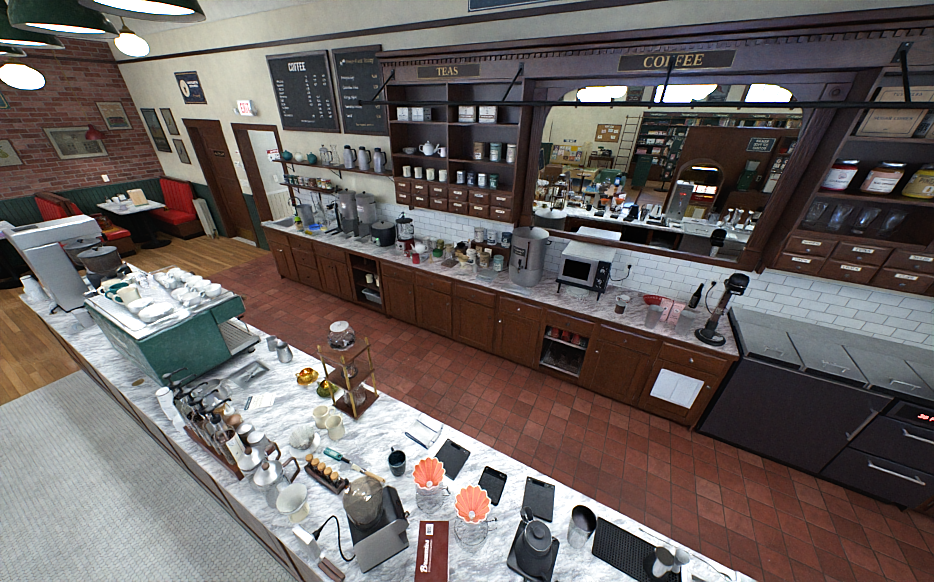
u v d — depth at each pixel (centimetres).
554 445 261.7
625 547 124.5
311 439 155.7
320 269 434.4
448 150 301.6
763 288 251.8
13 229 236.0
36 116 522.0
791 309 248.8
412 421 174.2
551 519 130.9
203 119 520.2
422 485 128.4
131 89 596.8
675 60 199.2
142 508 219.6
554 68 232.5
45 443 261.0
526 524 127.8
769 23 171.6
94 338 234.1
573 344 292.5
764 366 216.7
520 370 335.3
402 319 408.5
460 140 315.7
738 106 165.7
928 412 185.2
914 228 192.9
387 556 120.0
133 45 336.6
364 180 409.1
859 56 165.2
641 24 220.9
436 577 95.0
